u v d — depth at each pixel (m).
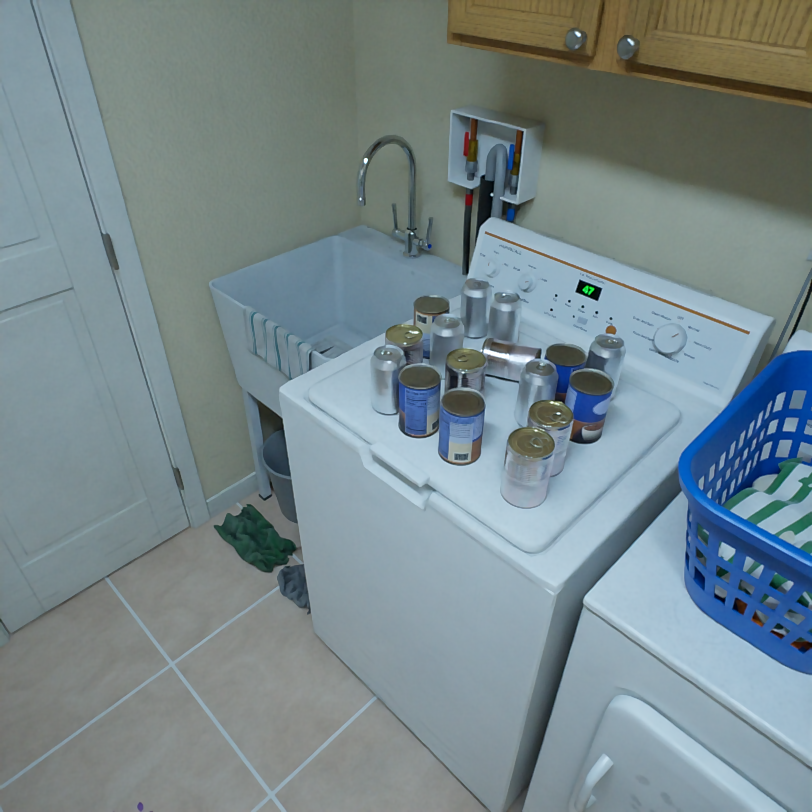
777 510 0.960
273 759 1.618
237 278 1.840
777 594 0.772
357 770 1.599
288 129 1.781
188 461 2.042
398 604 1.356
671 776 0.923
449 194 1.802
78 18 1.318
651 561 0.975
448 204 1.822
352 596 1.523
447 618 1.225
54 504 1.788
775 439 1.066
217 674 1.793
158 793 1.555
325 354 2.017
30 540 1.785
